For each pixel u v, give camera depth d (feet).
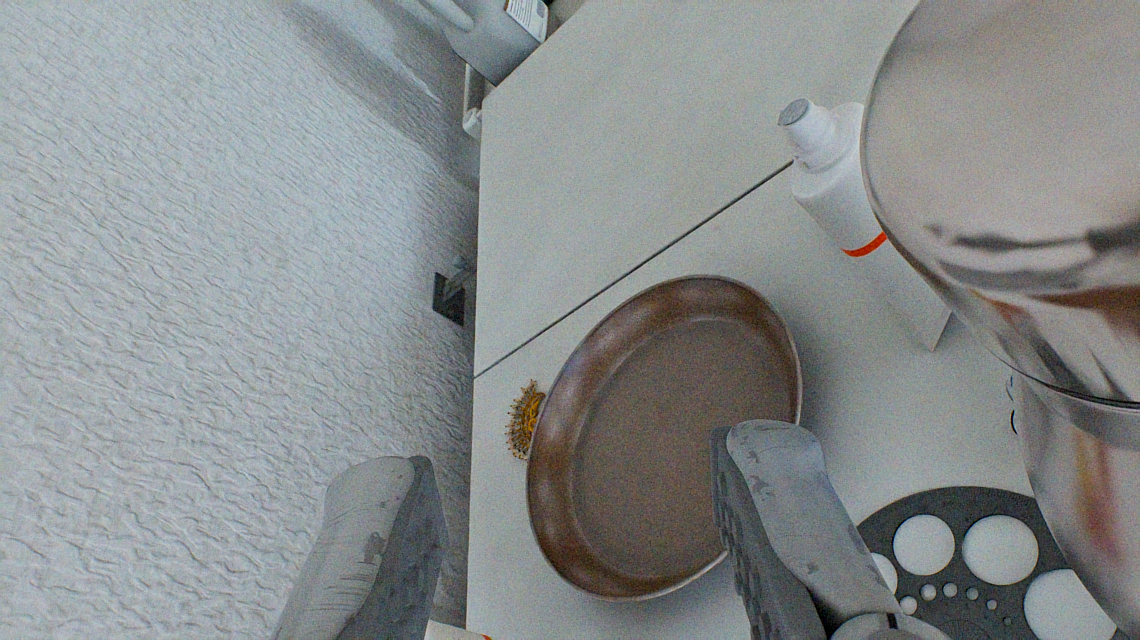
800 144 1.036
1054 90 0.208
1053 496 0.400
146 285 2.098
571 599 1.614
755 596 0.284
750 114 1.919
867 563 0.262
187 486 1.908
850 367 1.395
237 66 2.805
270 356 2.281
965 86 0.229
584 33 2.790
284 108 2.881
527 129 2.765
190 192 2.364
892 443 1.275
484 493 1.984
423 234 3.132
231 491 1.986
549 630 1.618
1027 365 0.275
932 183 0.234
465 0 3.078
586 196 2.284
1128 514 0.343
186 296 2.172
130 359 1.962
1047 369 0.266
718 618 1.355
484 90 3.621
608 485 1.659
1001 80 0.220
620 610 1.512
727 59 2.094
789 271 1.599
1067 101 0.205
